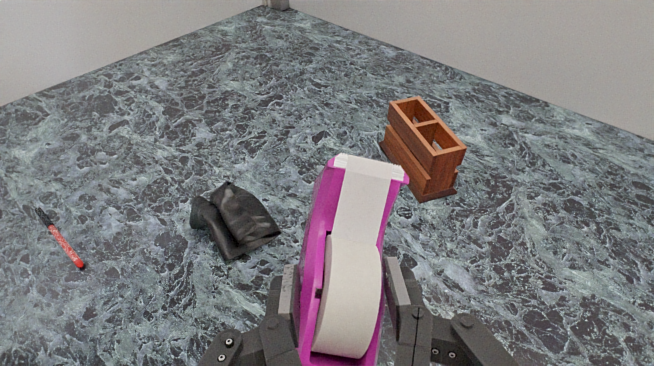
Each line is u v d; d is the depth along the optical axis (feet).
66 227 1.790
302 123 2.352
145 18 2.925
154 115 2.417
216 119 2.385
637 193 1.928
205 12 3.282
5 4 2.269
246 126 2.333
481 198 1.908
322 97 2.554
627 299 1.523
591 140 2.225
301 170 2.056
